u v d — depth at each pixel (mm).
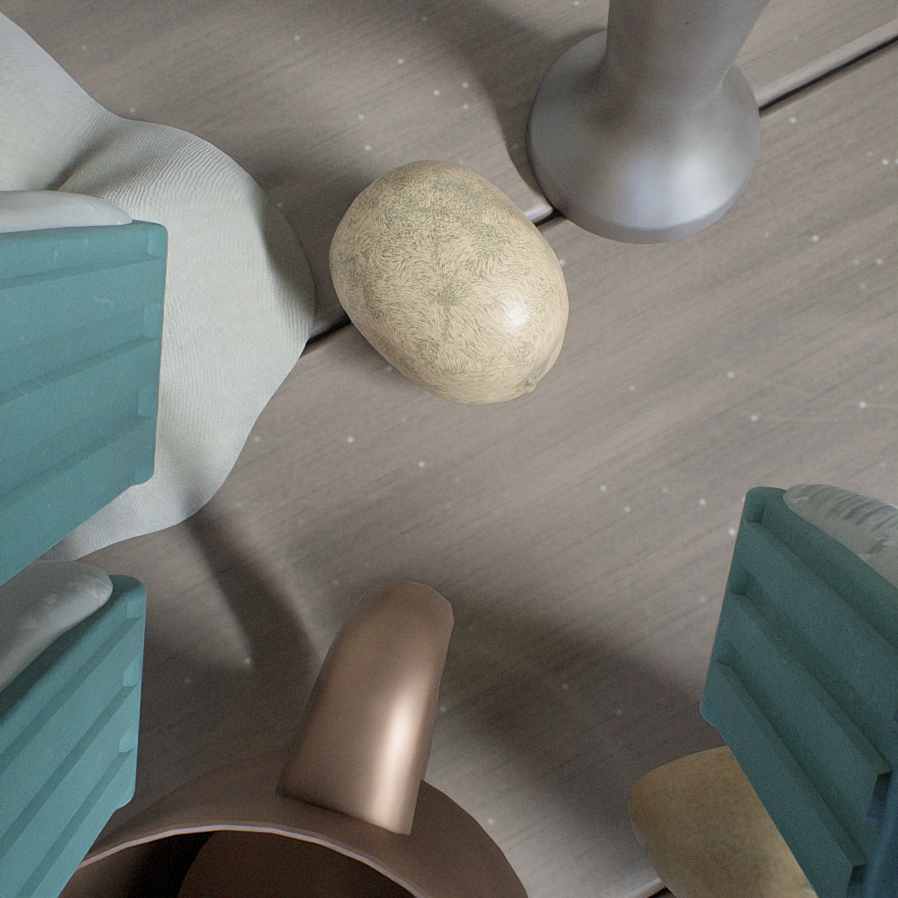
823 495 68
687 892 144
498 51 241
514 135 236
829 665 59
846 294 225
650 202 220
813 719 59
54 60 240
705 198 221
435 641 131
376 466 220
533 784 205
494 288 179
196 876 199
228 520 219
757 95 237
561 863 202
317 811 124
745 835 136
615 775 205
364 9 245
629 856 201
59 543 213
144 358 67
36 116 212
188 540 218
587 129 217
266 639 213
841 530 63
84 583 71
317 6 246
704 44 177
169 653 213
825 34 239
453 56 241
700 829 142
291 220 234
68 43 246
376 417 223
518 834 203
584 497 217
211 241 202
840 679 57
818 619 59
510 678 210
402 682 126
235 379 217
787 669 63
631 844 202
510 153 235
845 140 233
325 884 198
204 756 208
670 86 191
